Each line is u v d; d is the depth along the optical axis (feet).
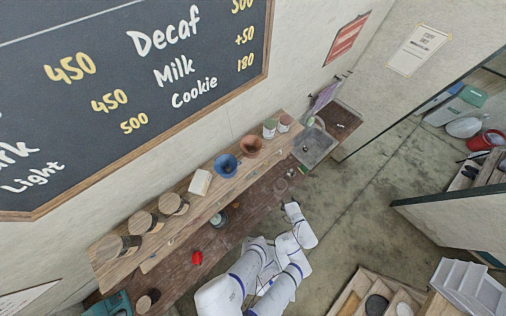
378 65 4.346
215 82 1.657
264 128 2.789
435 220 5.919
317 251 6.455
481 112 8.268
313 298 5.813
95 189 1.630
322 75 3.637
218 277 1.894
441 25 3.158
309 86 3.580
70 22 0.781
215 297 1.606
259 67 1.952
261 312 1.898
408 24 3.480
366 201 7.321
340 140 5.311
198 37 1.230
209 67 1.482
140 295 3.547
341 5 2.222
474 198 4.535
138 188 2.083
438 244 6.486
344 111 5.852
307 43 2.324
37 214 1.348
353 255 6.399
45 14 0.720
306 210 7.142
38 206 1.329
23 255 1.611
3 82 0.774
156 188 2.365
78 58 0.884
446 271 5.938
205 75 1.515
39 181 1.198
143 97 1.273
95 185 1.595
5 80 0.774
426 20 3.261
